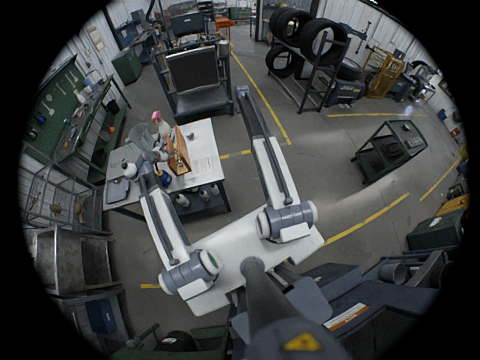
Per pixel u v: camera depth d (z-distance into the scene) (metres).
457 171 2.010
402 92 2.629
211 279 0.365
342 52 1.323
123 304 1.176
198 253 0.403
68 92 1.188
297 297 0.289
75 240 0.875
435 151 2.243
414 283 0.560
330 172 1.908
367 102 2.704
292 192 0.449
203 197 1.400
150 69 3.329
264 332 0.068
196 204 1.513
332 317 0.571
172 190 0.848
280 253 0.533
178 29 1.953
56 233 0.678
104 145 1.925
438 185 1.819
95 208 1.470
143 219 1.226
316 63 1.468
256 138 0.532
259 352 0.051
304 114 2.349
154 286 1.327
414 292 0.356
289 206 0.430
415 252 1.163
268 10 2.939
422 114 2.955
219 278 0.495
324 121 2.302
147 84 2.918
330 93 2.227
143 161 0.540
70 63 1.067
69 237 0.813
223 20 3.577
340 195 1.775
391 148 1.394
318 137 2.148
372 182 1.849
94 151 1.887
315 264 1.453
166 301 1.265
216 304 0.451
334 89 2.056
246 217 0.591
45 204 0.872
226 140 2.099
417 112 2.939
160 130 0.852
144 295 1.267
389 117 2.556
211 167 0.907
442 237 0.847
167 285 0.329
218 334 1.044
